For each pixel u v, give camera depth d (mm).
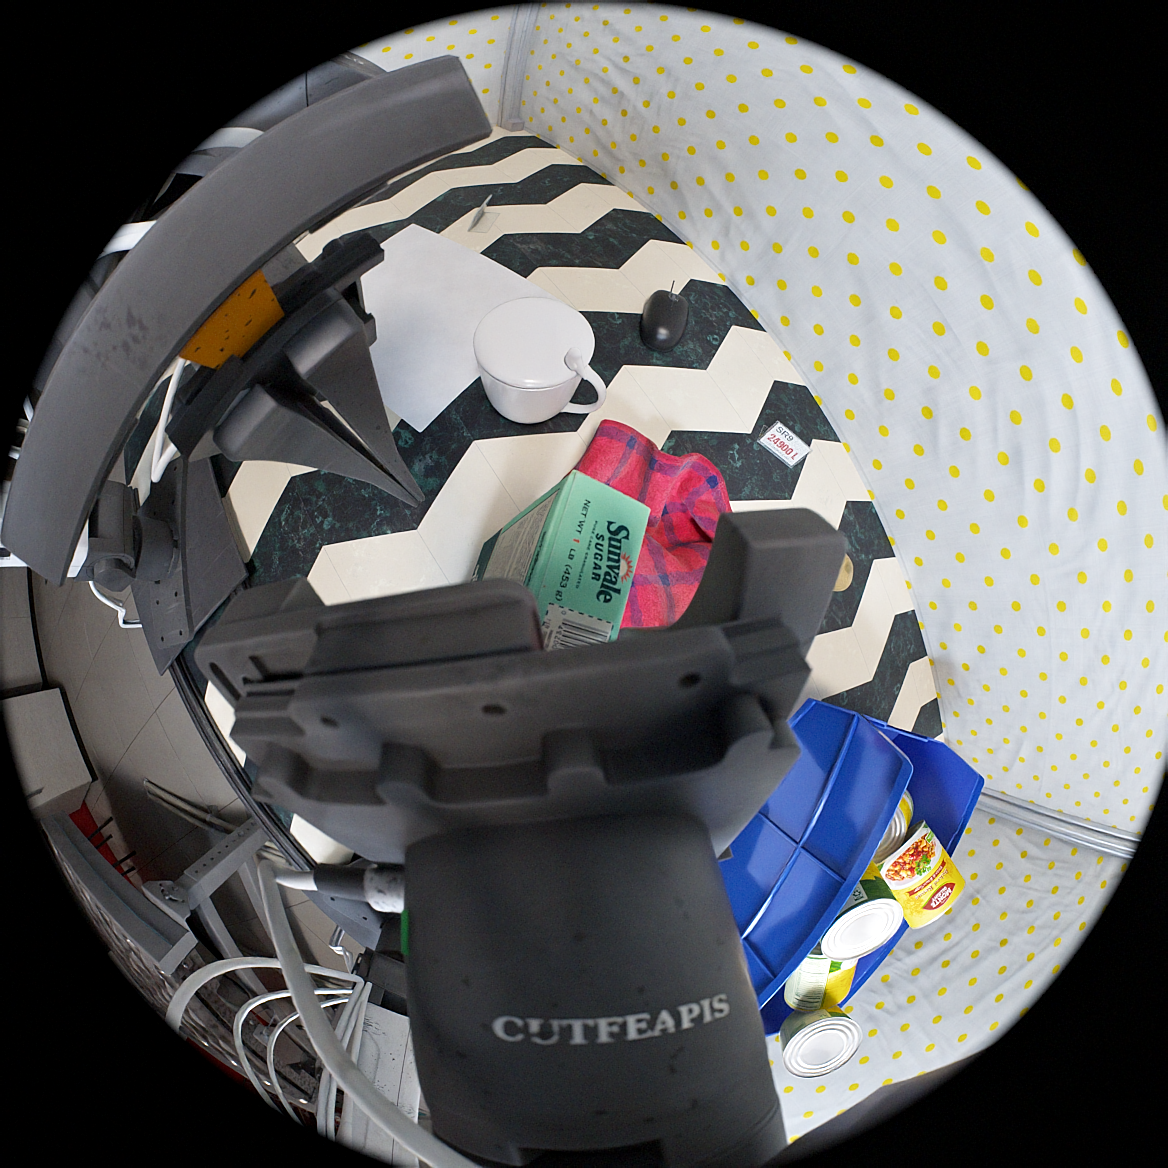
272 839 273
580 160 355
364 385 102
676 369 376
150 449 252
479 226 334
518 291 345
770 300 359
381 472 145
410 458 328
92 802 550
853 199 167
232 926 768
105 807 596
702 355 383
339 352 75
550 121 295
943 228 115
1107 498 102
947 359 217
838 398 379
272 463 299
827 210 201
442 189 321
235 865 599
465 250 332
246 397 64
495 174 335
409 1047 120
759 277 344
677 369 377
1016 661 286
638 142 268
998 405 191
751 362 395
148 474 254
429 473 332
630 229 370
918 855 231
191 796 797
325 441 109
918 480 340
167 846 724
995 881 241
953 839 245
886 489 394
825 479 411
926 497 341
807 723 350
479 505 340
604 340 362
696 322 383
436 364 330
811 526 56
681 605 321
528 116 299
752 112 138
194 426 58
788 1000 215
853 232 201
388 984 172
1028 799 279
